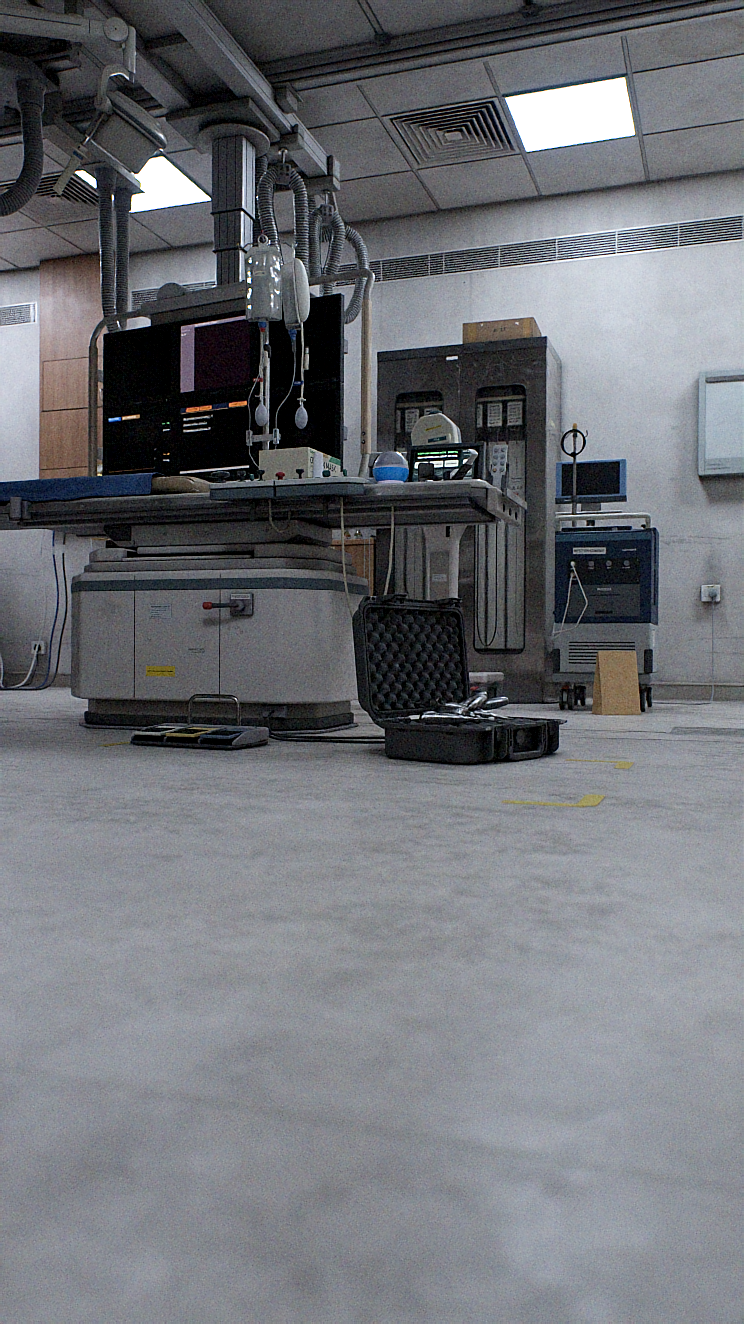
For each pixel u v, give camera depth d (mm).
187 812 1737
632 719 4227
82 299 6906
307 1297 437
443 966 898
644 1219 499
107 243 5261
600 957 928
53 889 1175
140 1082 653
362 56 4501
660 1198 519
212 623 3389
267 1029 746
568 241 6006
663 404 5774
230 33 4417
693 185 5717
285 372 4503
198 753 2724
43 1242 476
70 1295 437
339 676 3463
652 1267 460
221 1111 613
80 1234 483
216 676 3385
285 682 3318
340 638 3469
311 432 4444
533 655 5514
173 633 3437
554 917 1066
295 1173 541
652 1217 501
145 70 4283
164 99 4508
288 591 3319
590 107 4993
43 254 6915
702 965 906
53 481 3687
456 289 6163
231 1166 548
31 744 2947
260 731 2934
